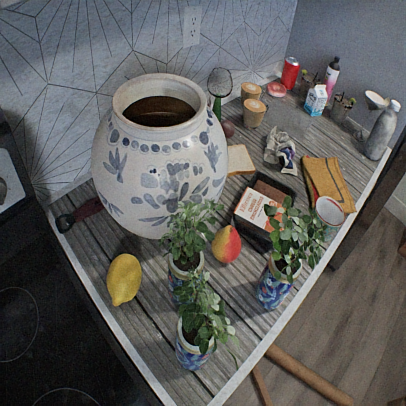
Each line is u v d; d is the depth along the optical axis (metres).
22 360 0.468
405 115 0.938
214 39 0.865
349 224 0.770
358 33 0.944
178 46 0.776
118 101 0.515
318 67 1.155
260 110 0.926
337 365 1.386
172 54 0.778
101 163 0.509
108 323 0.545
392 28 0.830
